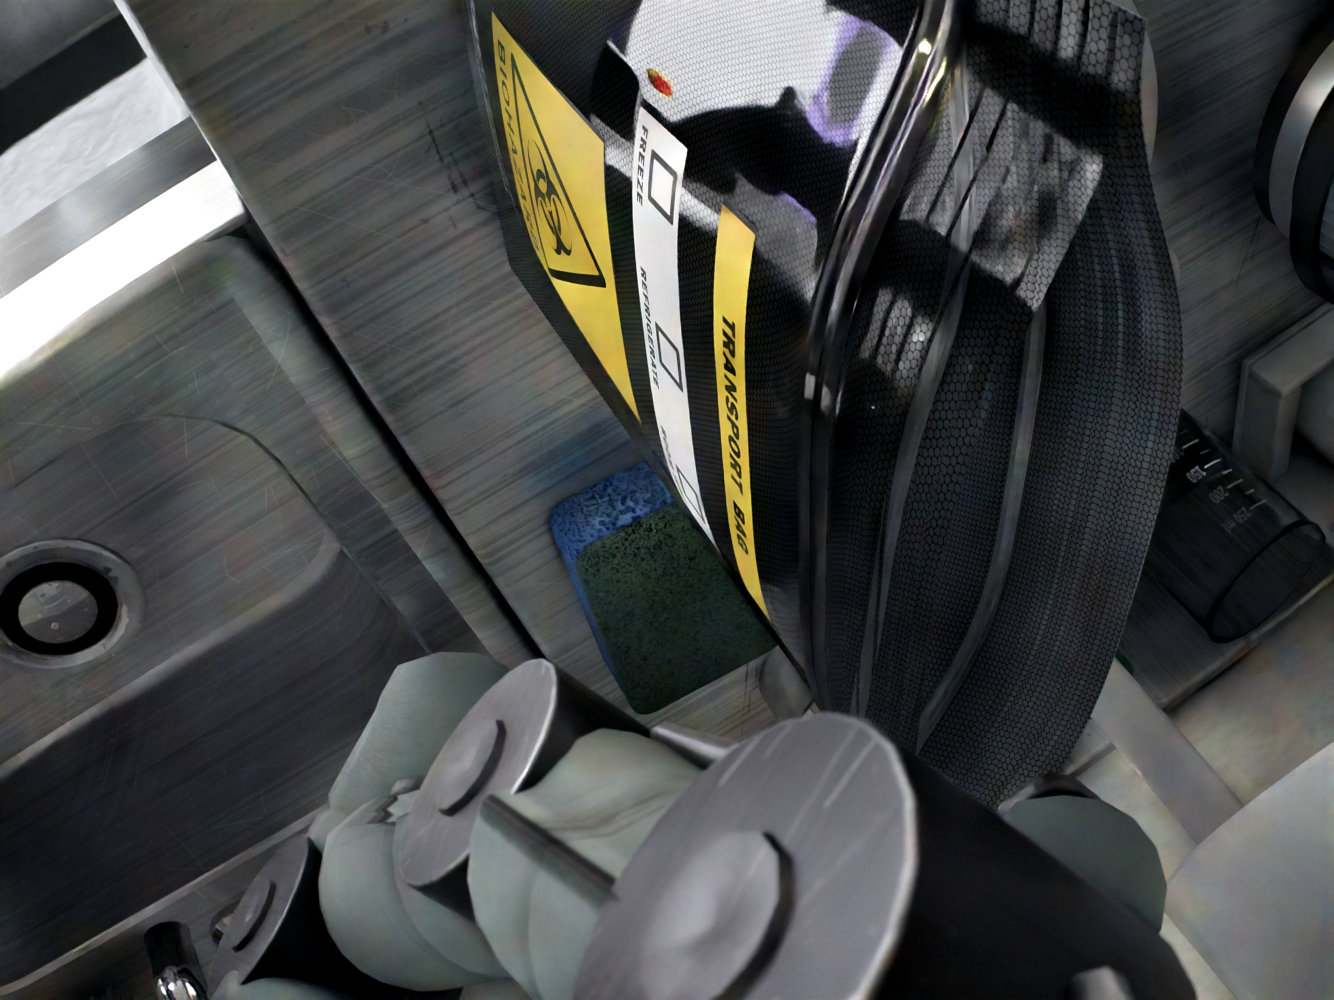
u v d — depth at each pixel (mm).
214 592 571
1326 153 409
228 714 564
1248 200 477
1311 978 186
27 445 343
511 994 549
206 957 553
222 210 340
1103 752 540
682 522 388
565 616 440
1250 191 473
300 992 81
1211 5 393
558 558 419
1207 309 513
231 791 539
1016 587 171
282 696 563
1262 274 517
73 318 329
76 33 987
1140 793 533
